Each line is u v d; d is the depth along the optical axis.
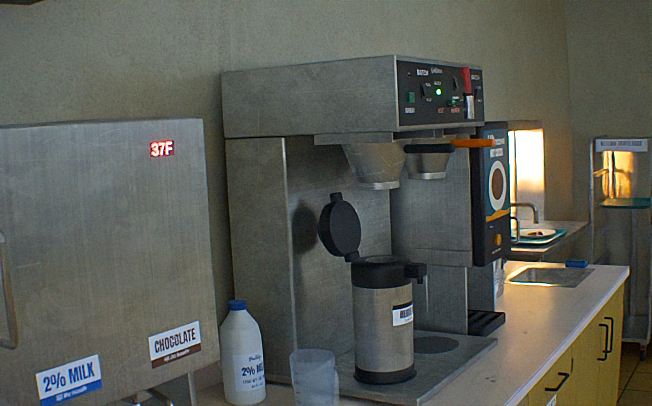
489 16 3.597
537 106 4.264
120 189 1.000
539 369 1.868
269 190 1.808
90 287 0.954
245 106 1.820
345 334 2.011
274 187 1.798
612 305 2.828
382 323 1.736
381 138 1.632
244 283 1.887
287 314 1.819
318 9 2.314
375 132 1.630
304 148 1.839
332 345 1.957
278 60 2.143
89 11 1.549
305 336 1.851
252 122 1.813
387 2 2.696
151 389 1.105
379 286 1.726
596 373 2.632
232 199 1.878
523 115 4.033
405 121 1.614
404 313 1.751
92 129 0.955
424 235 2.210
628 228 4.798
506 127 2.261
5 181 0.837
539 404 1.975
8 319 0.798
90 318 0.952
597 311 2.468
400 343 1.750
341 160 1.983
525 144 4.394
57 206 0.907
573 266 3.082
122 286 1.003
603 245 4.913
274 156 1.788
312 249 1.873
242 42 2.004
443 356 1.935
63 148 0.914
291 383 1.835
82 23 1.534
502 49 3.750
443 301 2.197
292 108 1.741
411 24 2.861
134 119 1.022
